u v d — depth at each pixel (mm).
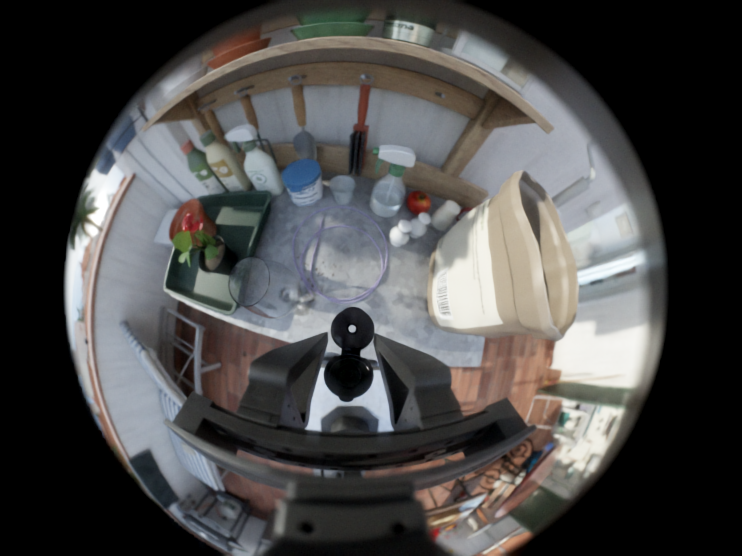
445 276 321
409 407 65
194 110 124
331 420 473
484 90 139
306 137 314
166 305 818
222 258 293
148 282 598
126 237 309
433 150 367
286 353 79
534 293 125
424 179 424
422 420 51
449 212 381
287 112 279
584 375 880
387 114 286
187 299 293
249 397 51
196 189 569
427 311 410
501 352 1297
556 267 181
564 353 1119
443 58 57
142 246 486
